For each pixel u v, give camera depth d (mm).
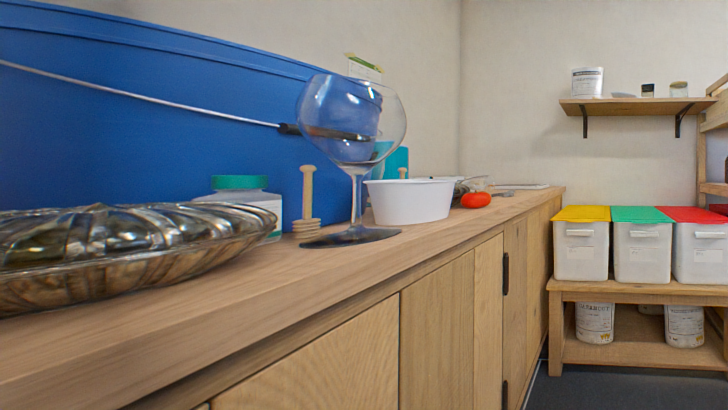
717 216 879
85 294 120
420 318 282
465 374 375
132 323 110
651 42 1219
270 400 156
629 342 882
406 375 263
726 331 793
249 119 237
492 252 463
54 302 114
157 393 116
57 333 103
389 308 241
